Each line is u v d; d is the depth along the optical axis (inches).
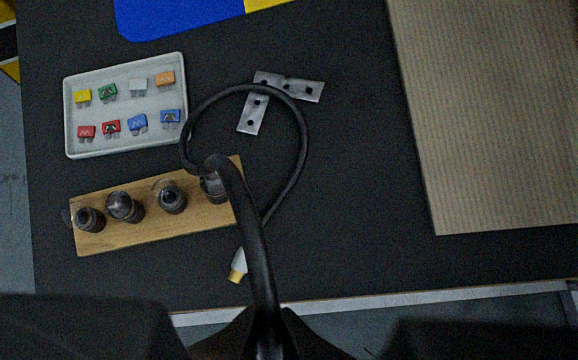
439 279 11.35
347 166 12.51
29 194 16.11
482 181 11.20
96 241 14.14
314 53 13.29
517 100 11.19
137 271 14.24
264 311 4.62
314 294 12.32
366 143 12.42
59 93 16.30
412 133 12.04
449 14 12.02
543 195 10.72
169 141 14.02
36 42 17.01
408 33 12.31
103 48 15.92
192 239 13.76
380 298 37.02
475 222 11.13
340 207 12.42
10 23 27.64
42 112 16.44
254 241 4.67
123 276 14.38
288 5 13.78
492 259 11.02
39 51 16.90
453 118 11.63
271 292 4.57
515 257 10.87
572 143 10.67
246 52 14.04
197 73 14.51
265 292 4.58
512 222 10.86
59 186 15.72
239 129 13.59
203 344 3.32
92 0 16.39
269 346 4.93
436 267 11.41
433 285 11.38
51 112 16.30
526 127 11.04
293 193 12.91
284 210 12.93
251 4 14.11
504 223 10.91
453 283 11.23
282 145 13.22
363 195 12.26
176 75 14.64
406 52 12.26
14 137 59.31
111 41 15.85
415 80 12.08
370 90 12.59
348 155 12.54
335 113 12.83
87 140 15.29
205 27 14.65
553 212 10.61
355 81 12.77
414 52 12.19
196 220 13.10
